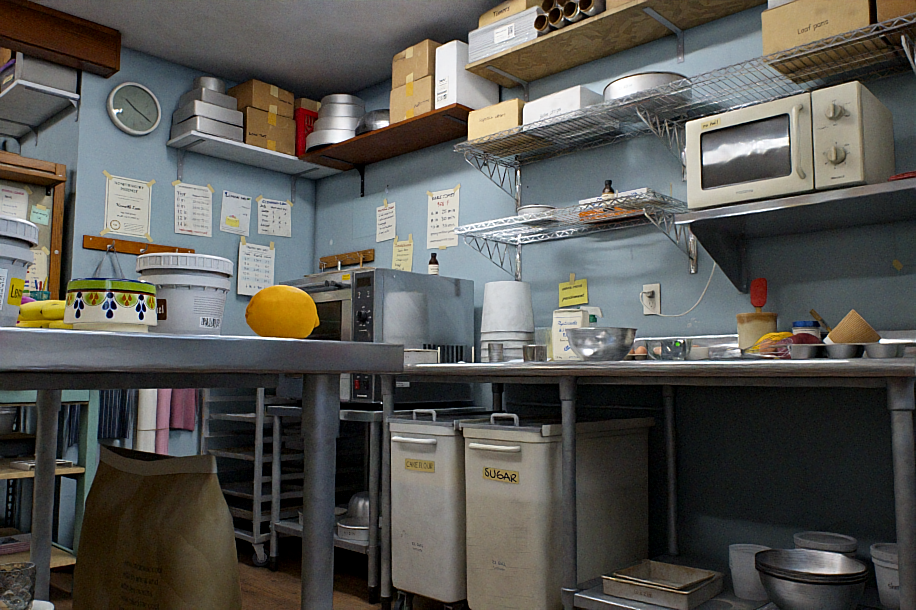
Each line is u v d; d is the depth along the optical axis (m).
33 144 3.901
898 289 2.281
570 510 2.178
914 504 1.592
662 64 2.891
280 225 4.220
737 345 2.566
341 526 2.985
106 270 3.513
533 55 3.062
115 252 3.505
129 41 3.578
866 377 1.728
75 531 2.912
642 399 2.849
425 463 2.562
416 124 3.429
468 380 2.576
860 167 1.994
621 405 2.849
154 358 0.757
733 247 2.573
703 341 2.651
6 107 3.597
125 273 3.576
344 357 0.931
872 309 2.326
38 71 3.366
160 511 1.016
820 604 1.790
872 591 2.171
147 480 1.098
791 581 1.807
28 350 0.674
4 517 3.802
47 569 1.667
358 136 3.645
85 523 1.161
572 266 3.113
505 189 3.396
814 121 2.083
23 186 3.337
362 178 4.107
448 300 3.242
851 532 2.323
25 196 3.338
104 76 3.547
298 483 4.207
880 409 2.292
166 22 3.383
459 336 3.278
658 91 2.540
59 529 3.298
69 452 3.347
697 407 2.696
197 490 0.998
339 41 3.569
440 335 3.193
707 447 2.660
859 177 1.994
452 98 3.242
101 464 1.218
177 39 3.555
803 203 2.074
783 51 2.207
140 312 0.800
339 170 4.213
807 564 2.009
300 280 3.287
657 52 2.909
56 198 3.421
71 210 3.457
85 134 3.481
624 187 2.968
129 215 3.605
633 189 2.850
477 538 2.384
